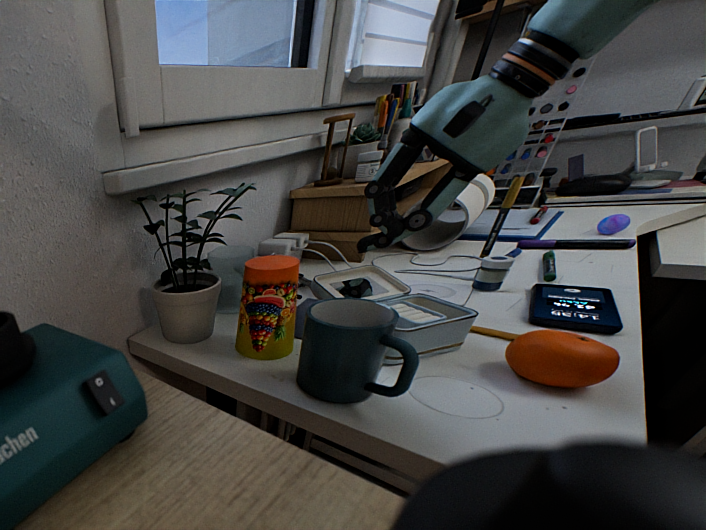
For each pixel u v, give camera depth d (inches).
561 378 12.32
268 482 7.14
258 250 28.29
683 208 27.03
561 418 11.68
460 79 43.36
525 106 13.52
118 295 21.37
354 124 34.22
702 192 27.22
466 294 19.66
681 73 32.98
